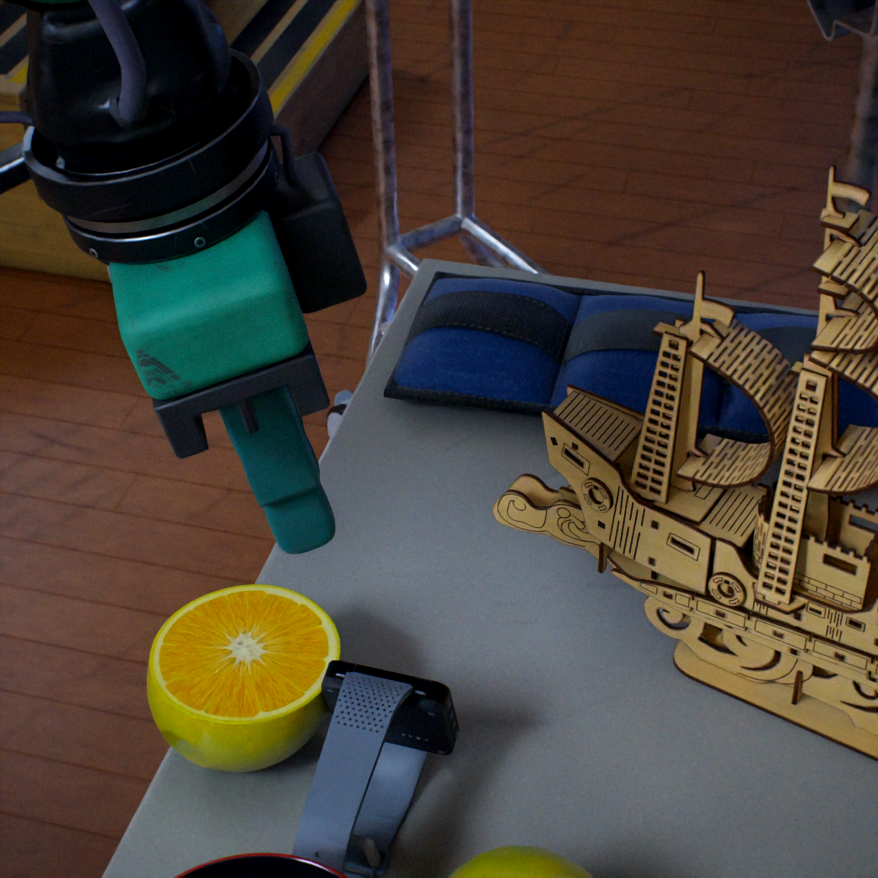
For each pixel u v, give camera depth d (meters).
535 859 0.554
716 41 3.005
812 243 2.459
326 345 2.283
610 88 2.869
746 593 0.662
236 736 0.637
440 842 0.652
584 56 2.970
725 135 2.727
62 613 1.881
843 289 0.577
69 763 1.707
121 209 0.425
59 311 2.365
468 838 0.653
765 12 3.096
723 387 0.859
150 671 0.656
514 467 0.833
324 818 0.588
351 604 0.758
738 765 0.679
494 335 0.875
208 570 1.931
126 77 0.396
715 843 0.648
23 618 1.876
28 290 2.410
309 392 0.449
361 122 2.794
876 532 0.651
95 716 1.757
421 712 0.628
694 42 3.004
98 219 0.429
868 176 1.223
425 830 0.657
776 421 0.617
